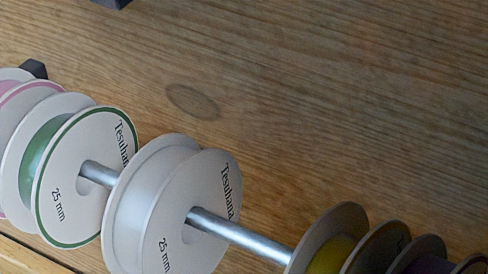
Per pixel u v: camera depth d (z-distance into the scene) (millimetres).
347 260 577
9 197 704
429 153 631
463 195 634
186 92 735
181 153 666
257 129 713
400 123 631
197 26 689
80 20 760
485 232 641
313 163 699
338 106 654
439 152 626
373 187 677
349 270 577
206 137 751
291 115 684
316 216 729
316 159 695
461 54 574
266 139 713
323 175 700
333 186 700
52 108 711
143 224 642
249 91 695
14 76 754
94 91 801
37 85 733
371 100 634
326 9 614
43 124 709
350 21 608
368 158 665
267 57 666
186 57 713
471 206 636
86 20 756
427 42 583
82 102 733
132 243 649
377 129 645
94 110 700
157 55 731
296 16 631
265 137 713
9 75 750
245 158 739
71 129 688
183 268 678
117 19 734
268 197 749
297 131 690
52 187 690
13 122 725
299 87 665
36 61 820
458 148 615
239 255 812
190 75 722
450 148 619
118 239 655
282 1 631
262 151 723
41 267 992
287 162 714
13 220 714
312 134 683
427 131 622
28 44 817
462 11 557
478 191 625
